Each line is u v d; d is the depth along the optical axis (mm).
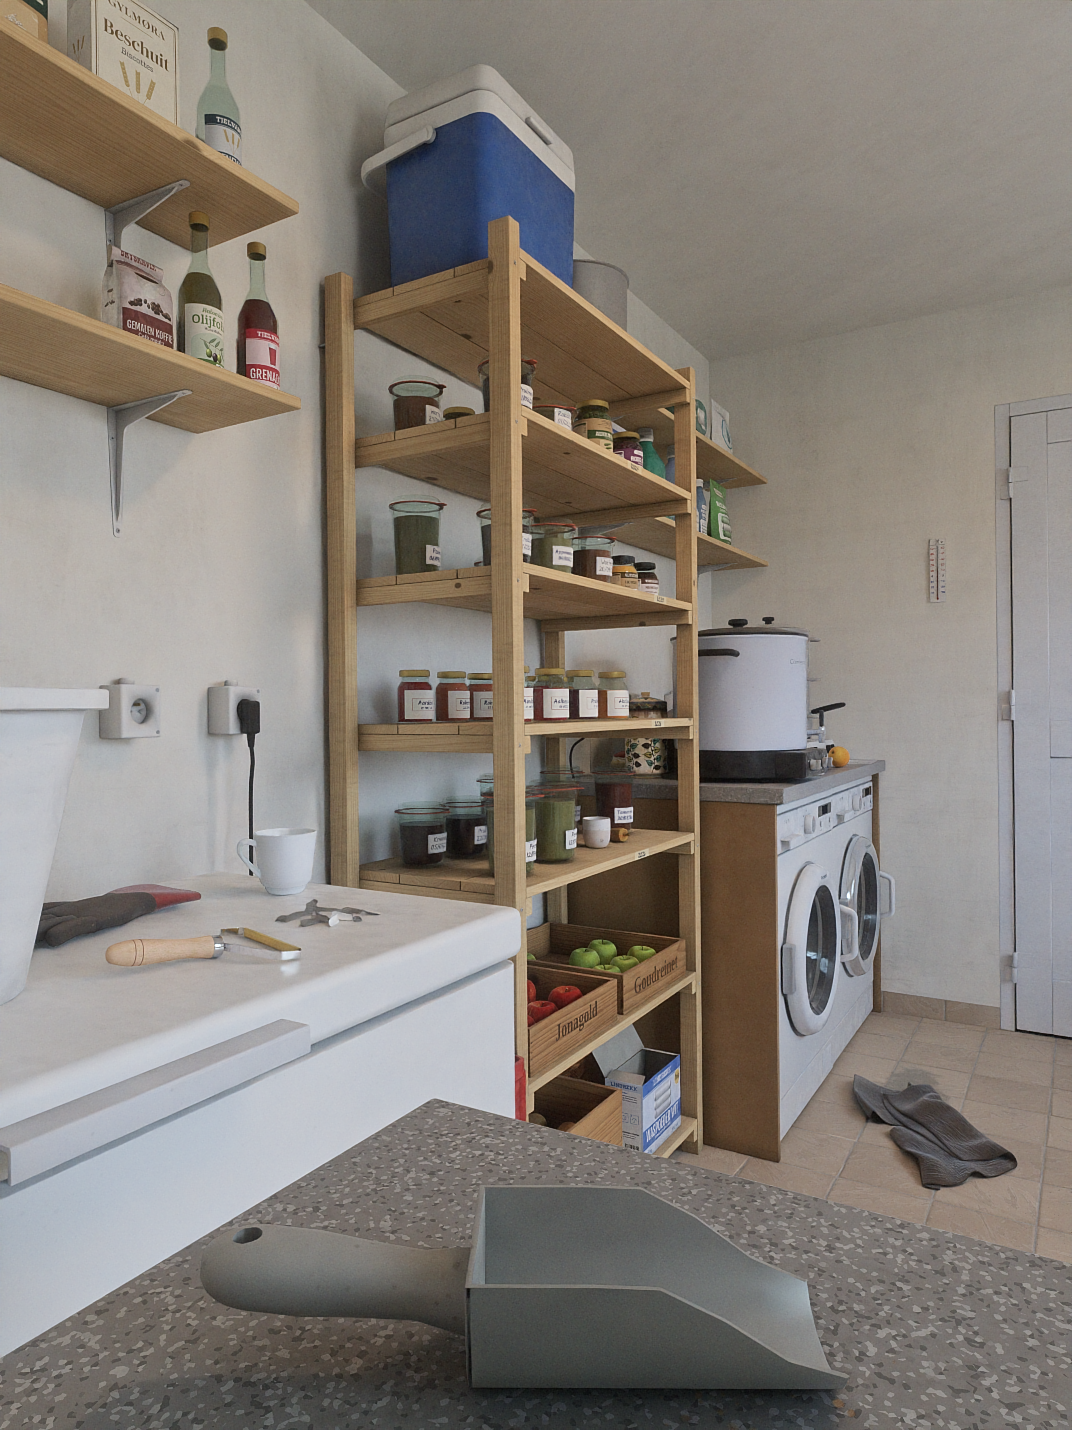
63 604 1346
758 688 2354
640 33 1866
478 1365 259
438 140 1735
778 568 3508
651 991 2078
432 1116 455
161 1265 335
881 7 1803
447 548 2151
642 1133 2056
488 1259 306
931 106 2103
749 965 2266
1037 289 3040
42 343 1160
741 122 2154
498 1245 308
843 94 2058
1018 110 2120
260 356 1436
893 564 3296
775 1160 2235
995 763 3132
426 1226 358
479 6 1789
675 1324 255
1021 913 3085
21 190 1298
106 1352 289
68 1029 731
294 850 1239
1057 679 3036
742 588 3581
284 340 1720
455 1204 374
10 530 1281
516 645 1574
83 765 1371
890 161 2315
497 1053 1121
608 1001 1894
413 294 1714
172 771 1503
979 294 3073
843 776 2751
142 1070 698
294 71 1748
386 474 1967
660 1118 2135
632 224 2604
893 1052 2933
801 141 2229
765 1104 2247
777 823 2286
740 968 2277
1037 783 3059
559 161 1903
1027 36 1885
